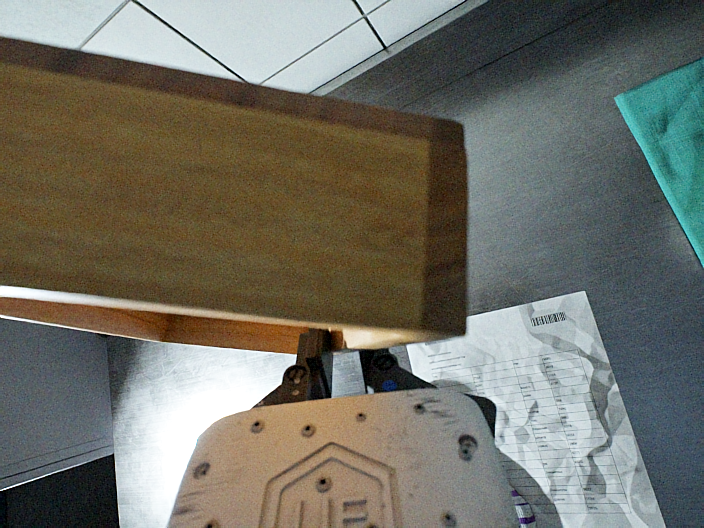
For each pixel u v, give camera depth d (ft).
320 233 0.243
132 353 2.486
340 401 0.432
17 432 2.236
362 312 0.235
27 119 0.228
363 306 0.237
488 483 0.337
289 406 0.437
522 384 1.384
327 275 0.237
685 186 1.208
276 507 0.340
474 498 0.327
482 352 1.459
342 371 1.740
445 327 0.243
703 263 1.170
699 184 1.192
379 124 0.270
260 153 0.249
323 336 0.615
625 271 1.269
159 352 2.359
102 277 0.214
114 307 0.766
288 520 0.331
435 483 0.340
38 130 0.228
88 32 1.117
